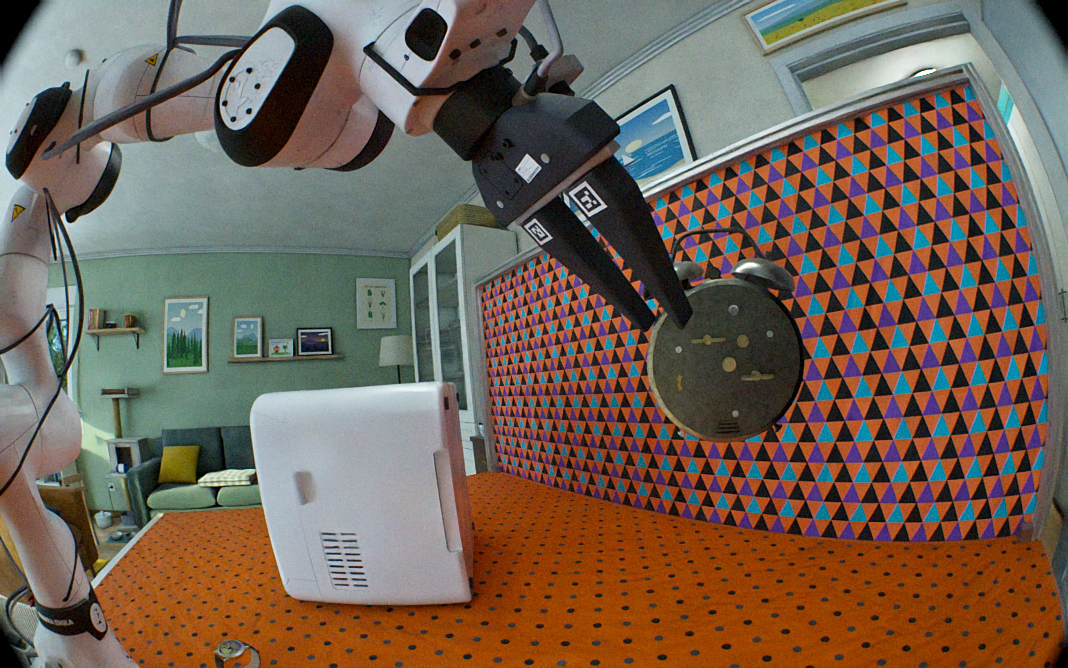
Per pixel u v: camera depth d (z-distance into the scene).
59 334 0.185
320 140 0.204
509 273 1.344
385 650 0.380
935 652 0.135
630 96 1.505
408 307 3.849
